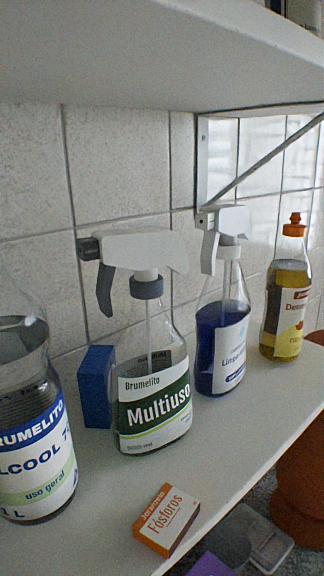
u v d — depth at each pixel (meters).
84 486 0.311
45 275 0.371
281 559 0.720
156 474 0.322
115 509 0.288
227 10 0.133
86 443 0.361
